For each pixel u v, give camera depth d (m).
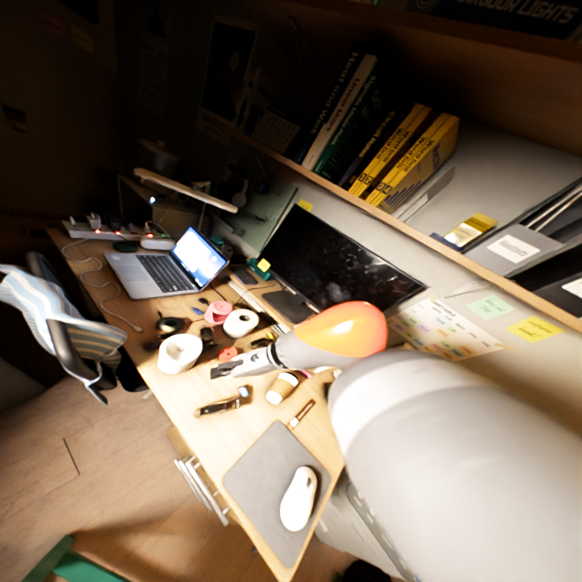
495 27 0.274
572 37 0.258
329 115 0.429
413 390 0.114
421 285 0.500
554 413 0.517
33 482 0.630
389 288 0.543
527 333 0.494
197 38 0.766
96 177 1.504
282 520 0.363
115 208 1.755
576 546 0.060
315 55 0.508
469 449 0.082
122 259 0.694
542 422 0.093
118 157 1.478
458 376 0.122
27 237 1.327
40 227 1.443
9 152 1.184
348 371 0.161
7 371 0.582
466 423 0.091
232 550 0.700
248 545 0.725
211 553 0.676
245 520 0.352
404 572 0.541
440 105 0.437
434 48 0.322
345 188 0.507
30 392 0.731
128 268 0.674
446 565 0.070
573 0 0.238
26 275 0.371
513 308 0.494
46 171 1.334
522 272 0.446
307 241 0.633
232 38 0.682
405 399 0.110
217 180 0.972
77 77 1.099
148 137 1.202
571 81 0.264
